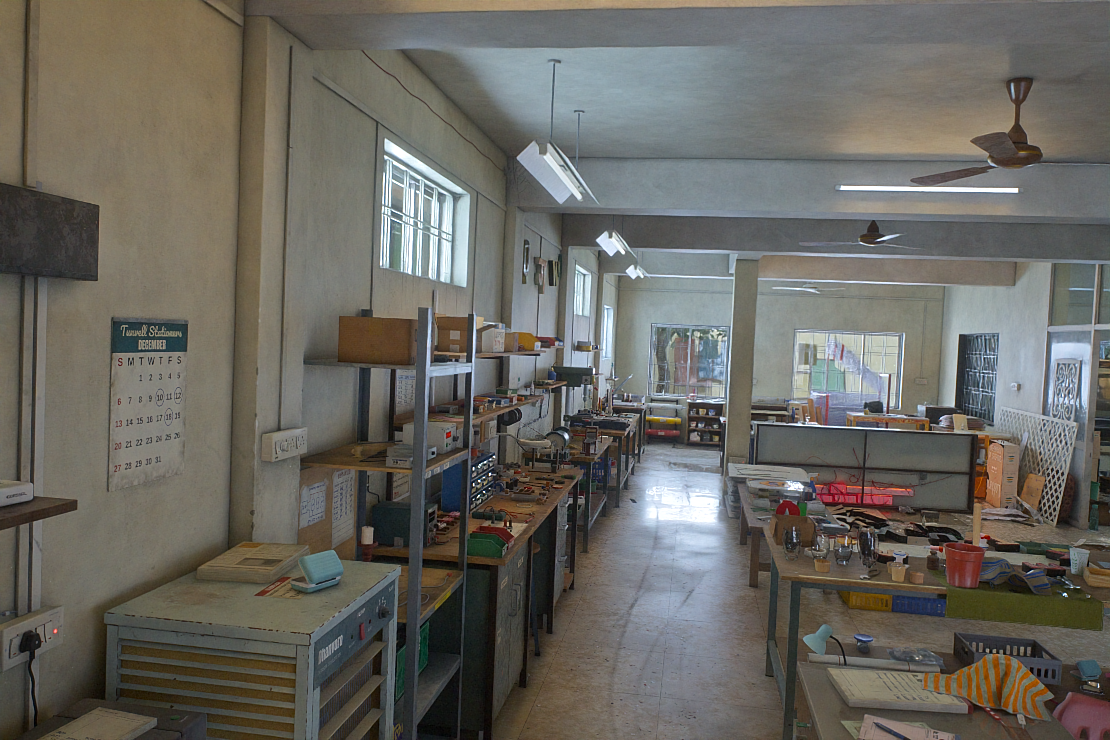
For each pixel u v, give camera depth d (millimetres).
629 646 4832
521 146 5596
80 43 1850
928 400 13976
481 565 3563
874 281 11100
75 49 1836
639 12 2330
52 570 1844
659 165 5768
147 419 2135
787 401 11399
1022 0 2154
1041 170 5388
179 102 2207
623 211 5967
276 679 1875
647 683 4322
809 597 5933
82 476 1921
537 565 5023
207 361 2393
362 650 2296
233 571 2191
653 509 8786
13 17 1668
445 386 4714
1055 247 7695
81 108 1862
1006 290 11115
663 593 5876
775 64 3745
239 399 2528
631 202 5806
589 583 6037
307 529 3009
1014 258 7778
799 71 3825
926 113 4407
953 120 4517
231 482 2541
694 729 3831
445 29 2527
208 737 1904
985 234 7786
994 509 9442
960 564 3486
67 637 1899
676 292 14577
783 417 11652
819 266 11204
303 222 2761
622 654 4705
